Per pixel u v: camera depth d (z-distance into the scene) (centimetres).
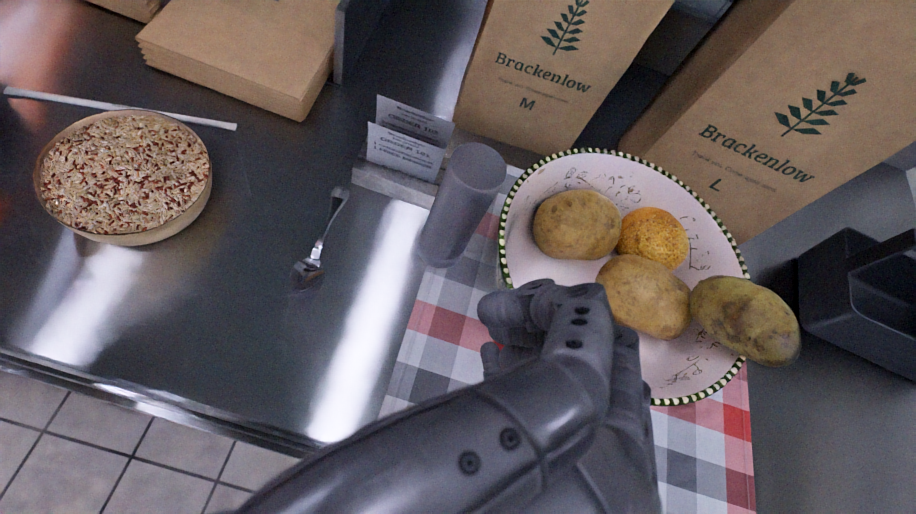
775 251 65.4
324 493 6.7
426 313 48.9
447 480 7.0
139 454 112.8
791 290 62.9
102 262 43.6
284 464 119.1
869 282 65.5
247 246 47.6
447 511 6.9
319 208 51.5
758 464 50.4
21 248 42.5
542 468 7.7
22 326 39.8
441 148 50.8
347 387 43.9
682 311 44.1
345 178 54.0
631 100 72.6
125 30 55.8
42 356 39.2
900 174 81.1
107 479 109.3
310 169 53.4
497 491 7.3
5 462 106.3
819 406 55.6
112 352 40.6
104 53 53.7
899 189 79.1
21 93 48.6
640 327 45.3
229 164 51.3
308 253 48.9
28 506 103.9
